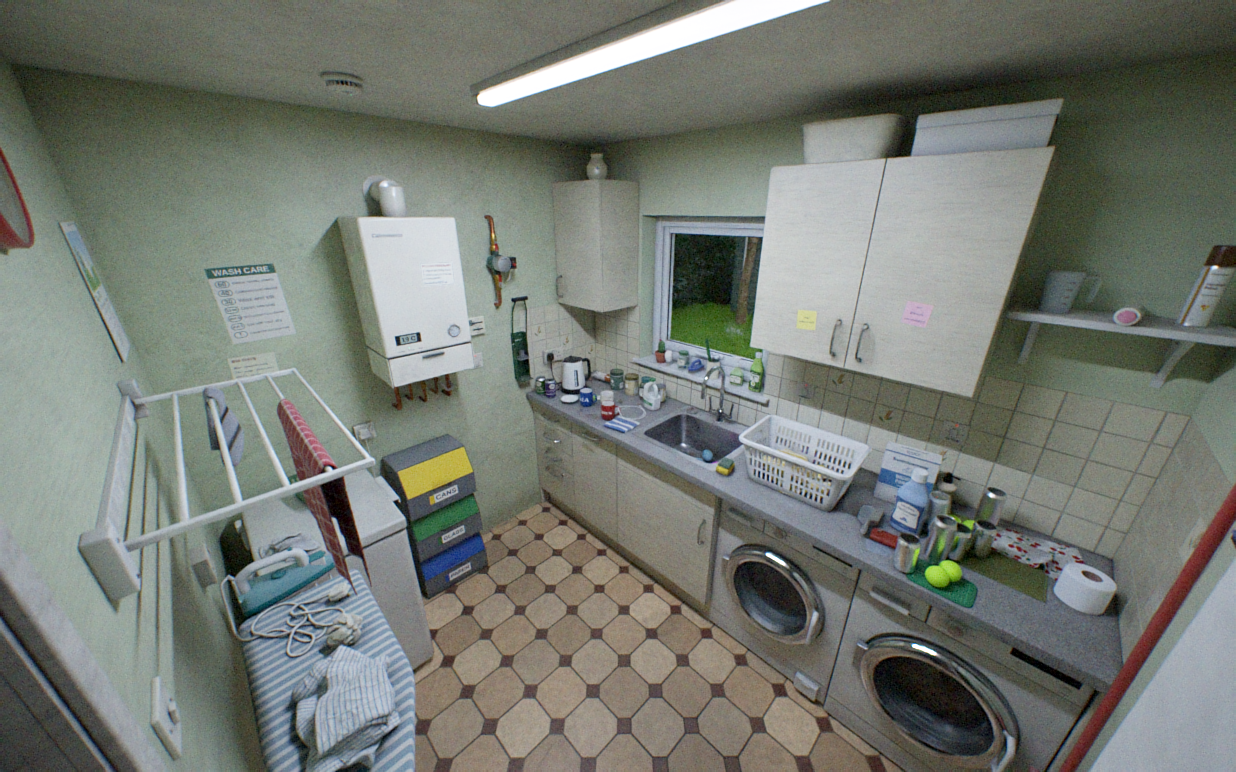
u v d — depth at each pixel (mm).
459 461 2322
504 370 2661
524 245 2532
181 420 1672
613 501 2507
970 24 939
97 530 585
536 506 3139
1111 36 997
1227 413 1078
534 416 2905
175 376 1628
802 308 1690
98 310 1178
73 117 1319
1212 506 990
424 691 1922
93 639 513
